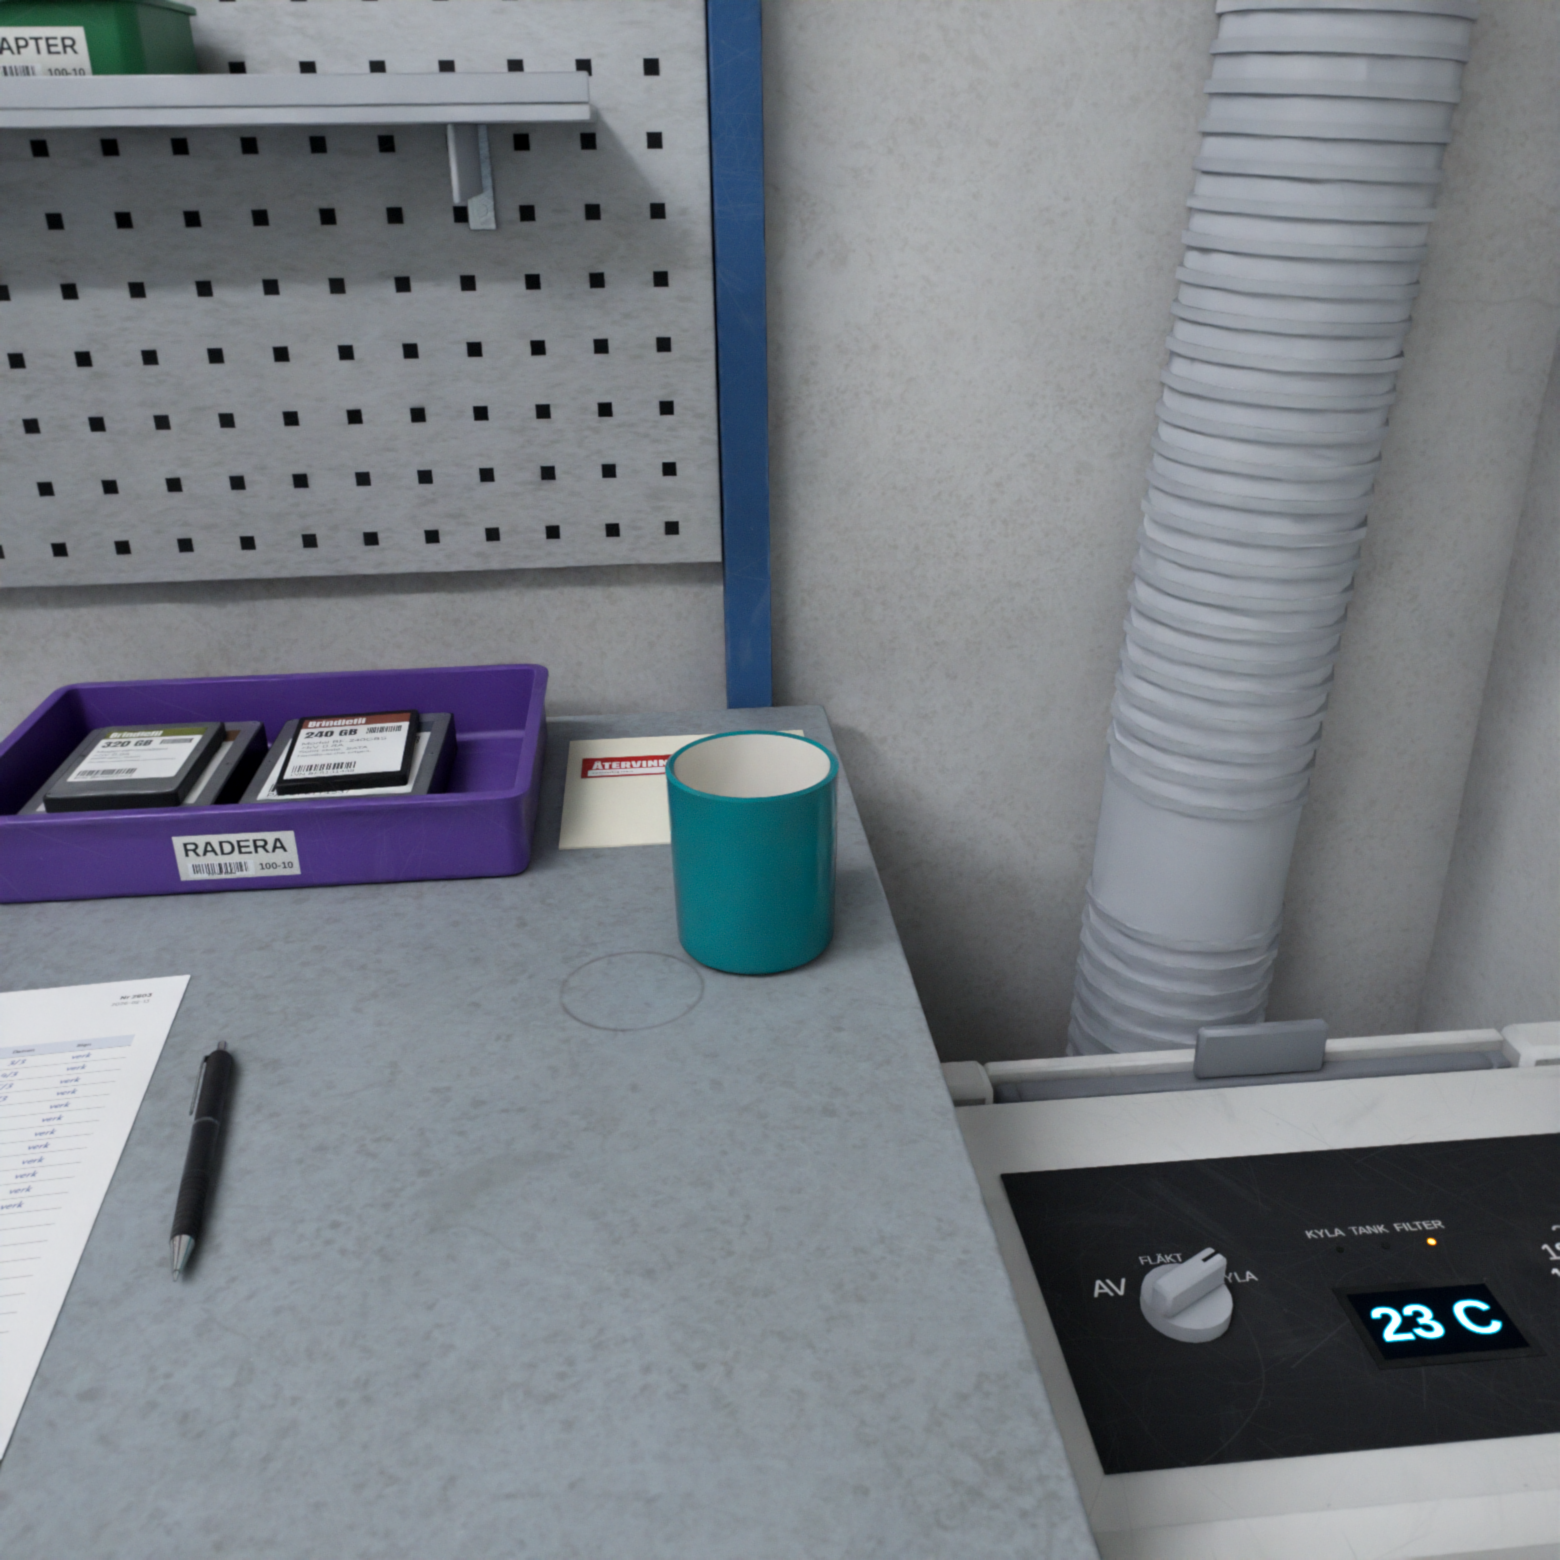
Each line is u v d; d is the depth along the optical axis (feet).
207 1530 1.327
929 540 3.206
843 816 2.678
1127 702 3.105
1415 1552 1.913
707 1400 1.455
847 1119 1.863
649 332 2.854
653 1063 1.979
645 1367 1.495
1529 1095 2.735
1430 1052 2.933
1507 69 2.913
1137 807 3.117
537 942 2.276
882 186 2.891
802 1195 1.732
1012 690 3.377
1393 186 2.522
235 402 2.834
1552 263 3.084
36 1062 1.995
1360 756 3.540
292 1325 1.553
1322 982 3.813
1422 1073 2.871
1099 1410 2.074
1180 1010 3.224
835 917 2.337
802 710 3.163
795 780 2.274
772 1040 2.026
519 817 2.435
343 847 2.414
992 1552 1.297
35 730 2.720
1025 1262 2.349
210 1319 1.562
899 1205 1.714
